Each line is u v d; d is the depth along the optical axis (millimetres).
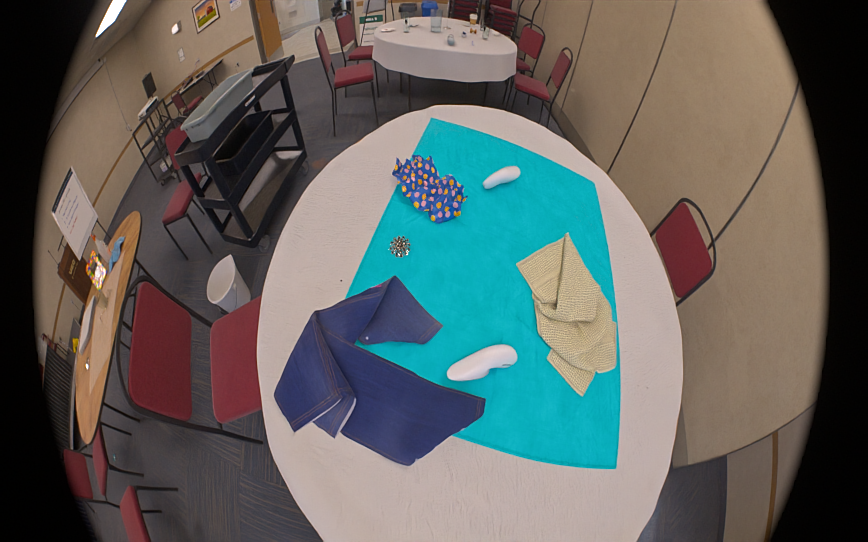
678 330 536
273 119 1417
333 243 630
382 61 1766
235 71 3056
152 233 1513
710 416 587
